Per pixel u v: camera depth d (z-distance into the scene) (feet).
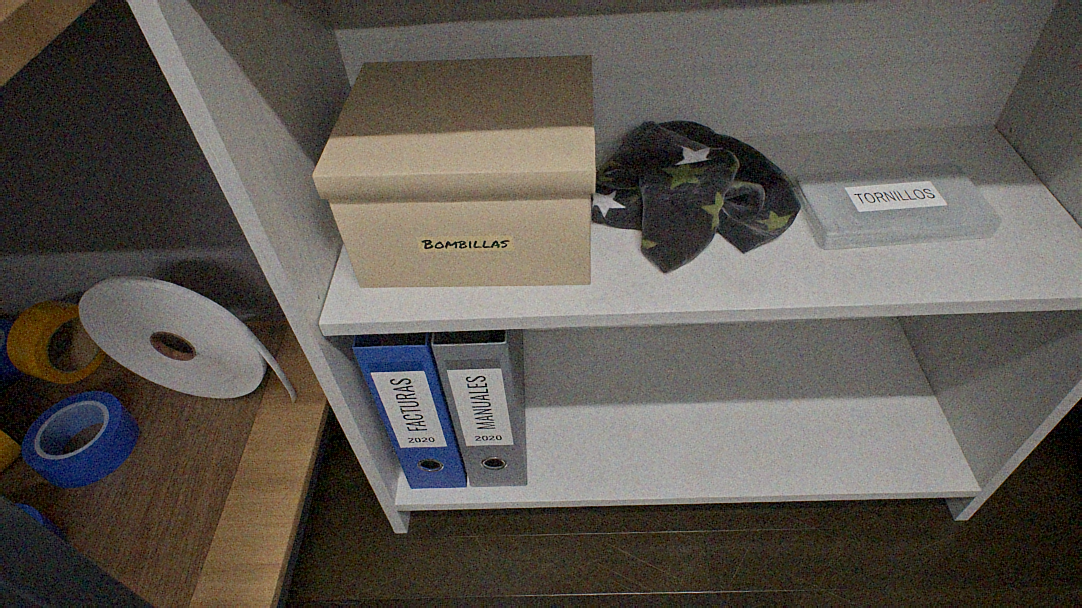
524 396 3.196
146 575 2.489
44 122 2.670
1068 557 2.876
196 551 2.543
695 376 3.283
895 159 2.509
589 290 2.123
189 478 2.762
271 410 2.989
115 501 2.707
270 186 1.797
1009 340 2.589
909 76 2.480
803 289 2.077
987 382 2.736
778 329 3.461
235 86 1.624
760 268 2.150
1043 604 2.752
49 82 2.543
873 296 2.041
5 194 2.933
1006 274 2.075
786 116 2.602
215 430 2.919
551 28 2.347
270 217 1.790
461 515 3.155
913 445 2.963
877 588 2.830
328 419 3.074
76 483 2.739
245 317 3.527
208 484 2.738
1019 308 2.033
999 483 2.757
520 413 2.739
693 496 2.852
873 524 3.021
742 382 3.244
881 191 2.264
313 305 2.068
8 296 3.408
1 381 3.110
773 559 2.937
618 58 2.428
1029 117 2.434
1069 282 2.038
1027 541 2.932
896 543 2.956
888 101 2.555
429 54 2.417
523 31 2.355
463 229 1.983
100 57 2.470
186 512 2.657
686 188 2.242
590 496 2.877
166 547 2.561
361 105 2.091
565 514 3.131
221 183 1.641
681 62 2.439
